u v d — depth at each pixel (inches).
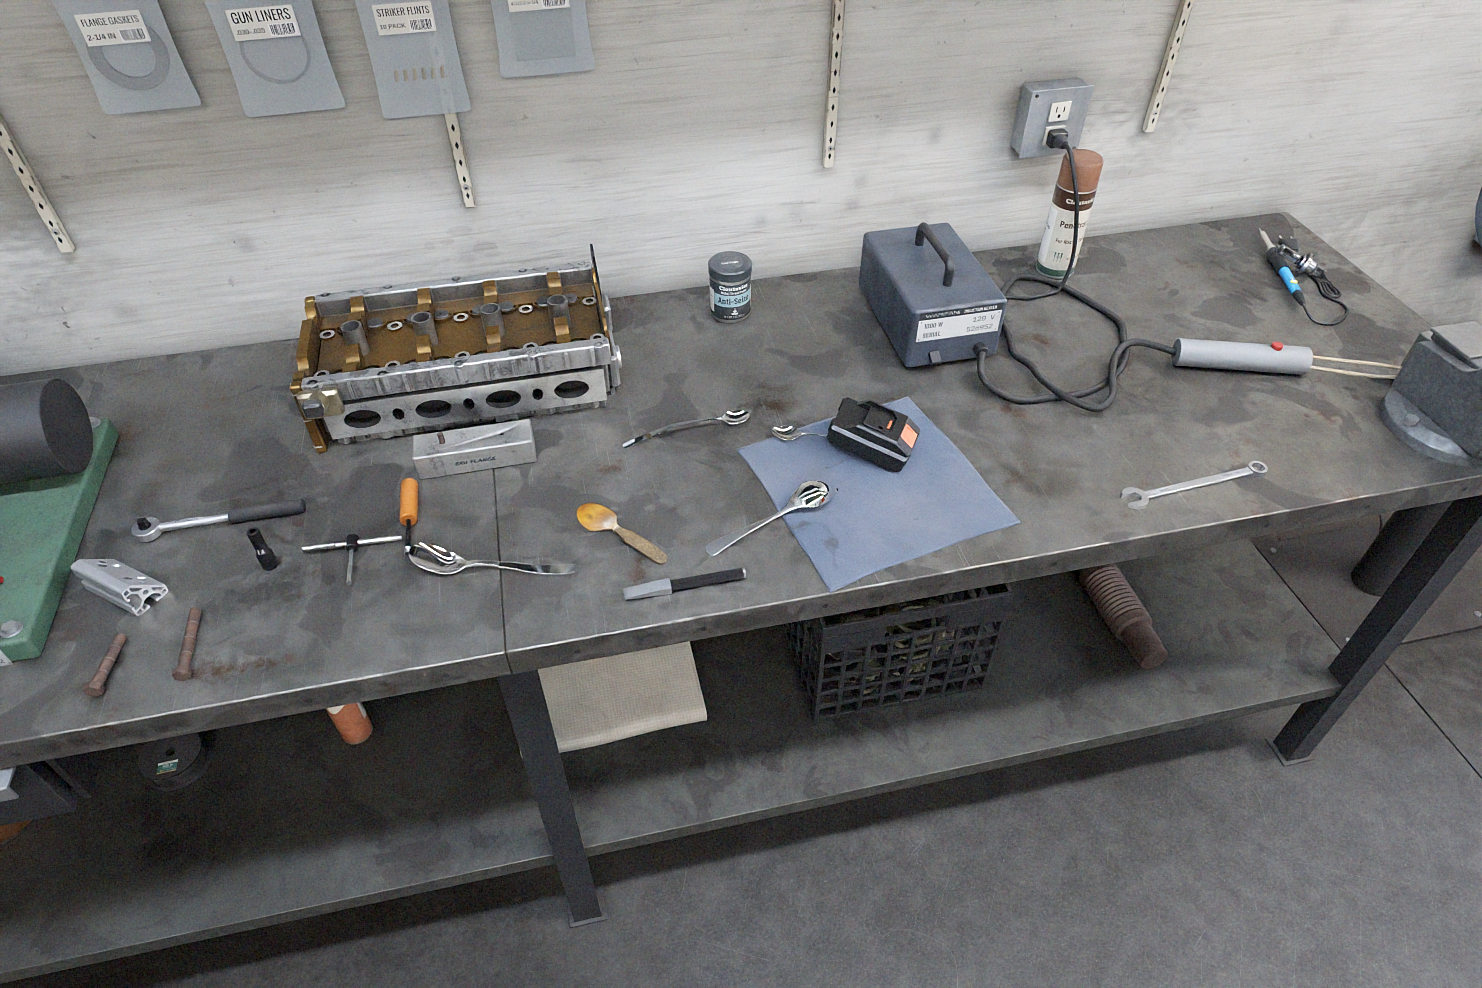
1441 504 80.07
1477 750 77.79
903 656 67.69
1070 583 76.81
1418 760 77.19
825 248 65.00
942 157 62.15
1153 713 68.25
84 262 54.71
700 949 67.15
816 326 60.99
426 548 46.65
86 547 47.86
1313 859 71.46
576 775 65.08
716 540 47.68
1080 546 47.50
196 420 54.78
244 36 46.80
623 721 66.42
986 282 56.62
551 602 45.19
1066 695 69.36
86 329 57.49
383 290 55.84
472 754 66.26
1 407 46.01
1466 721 79.71
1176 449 52.53
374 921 68.65
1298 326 60.66
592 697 67.91
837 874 70.87
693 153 58.22
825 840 72.74
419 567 46.79
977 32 56.88
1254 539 94.36
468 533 48.38
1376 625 65.78
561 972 66.12
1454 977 65.54
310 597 45.49
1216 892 69.76
